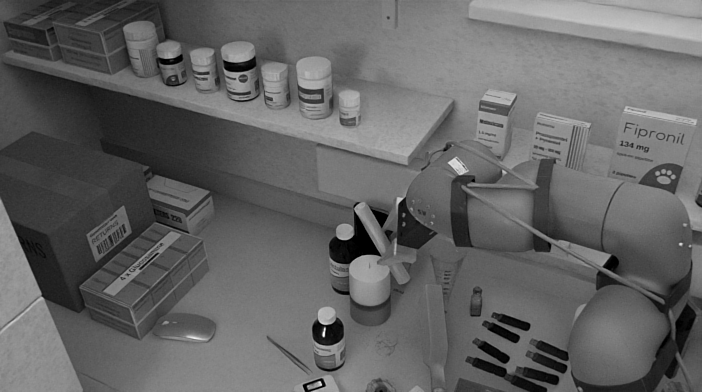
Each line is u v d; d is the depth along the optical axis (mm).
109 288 1230
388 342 1228
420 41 1152
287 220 1514
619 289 697
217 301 1319
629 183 705
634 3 1013
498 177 813
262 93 1213
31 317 842
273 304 1310
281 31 1271
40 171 1332
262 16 1271
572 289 1282
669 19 982
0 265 780
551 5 1034
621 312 669
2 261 781
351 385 1155
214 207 1557
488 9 1036
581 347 669
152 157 1633
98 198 1265
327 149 1322
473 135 1209
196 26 1359
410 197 797
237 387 1157
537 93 1109
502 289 1329
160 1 1365
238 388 1155
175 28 1387
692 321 1063
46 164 1352
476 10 1045
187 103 1198
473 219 741
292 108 1168
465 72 1146
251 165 1516
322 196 1470
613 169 999
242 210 1546
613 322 661
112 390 1157
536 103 1120
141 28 1230
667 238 666
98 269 1315
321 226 1495
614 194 697
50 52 1319
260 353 1214
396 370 1178
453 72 1157
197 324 1243
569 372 1167
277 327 1263
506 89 1130
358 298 1224
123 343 1239
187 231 1447
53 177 1315
